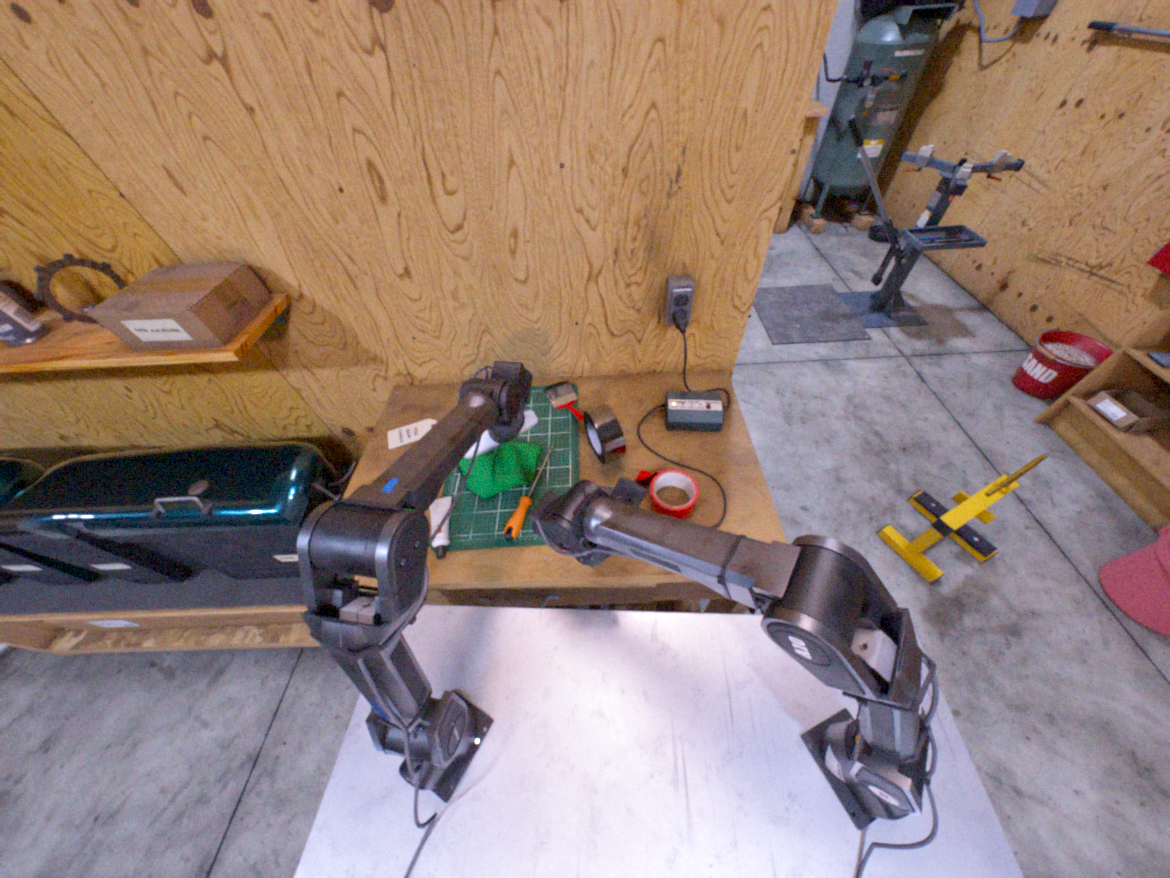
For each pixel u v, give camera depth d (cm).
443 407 103.0
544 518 54.8
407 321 93.9
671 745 54.3
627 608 132.7
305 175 70.5
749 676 59.0
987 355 234.3
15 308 77.6
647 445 91.4
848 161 309.4
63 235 77.8
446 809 51.4
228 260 82.0
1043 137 224.9
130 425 120.7
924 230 224.0
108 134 65.6
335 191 72.5
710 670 59.7
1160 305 180.9
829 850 47.3
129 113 63.6
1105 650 136.7
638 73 60.7
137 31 56.6
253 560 100.3
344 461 136.5
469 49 58.4
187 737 134.4
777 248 331.0
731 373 108.0
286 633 144.8
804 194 361.7
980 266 265.1
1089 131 204.0
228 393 111.0
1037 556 158.1
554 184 72.1
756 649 61.2
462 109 63.7
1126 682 130.7
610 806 50.7
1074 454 187.5
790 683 58.2
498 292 88.4
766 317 268.6
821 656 28.9
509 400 56.3
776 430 206.2
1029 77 230.8
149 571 103.9
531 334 97.2
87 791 126.7
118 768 130.0
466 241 79.7
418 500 37.8
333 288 87.1
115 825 121.1
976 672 134.5
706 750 53.8
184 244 79.4
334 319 93.2
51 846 118.9
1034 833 110.1
